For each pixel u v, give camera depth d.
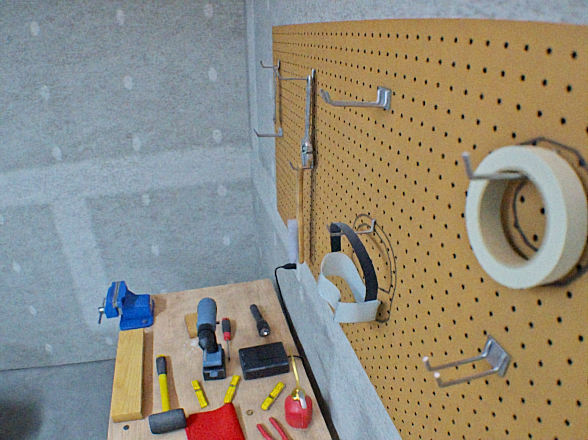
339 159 0.763
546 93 0.281
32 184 1.882
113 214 2.063
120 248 2.157
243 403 1.152
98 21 1.641
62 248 2.071
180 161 2.030
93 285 2.214
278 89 1.184
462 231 0.419
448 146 0.424
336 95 0.732
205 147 2.030
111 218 2.070
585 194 0.260
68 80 1.719
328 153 0.820
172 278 2.319
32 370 2.335
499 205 0.339
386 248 0.610
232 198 2.190
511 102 0.321
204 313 1.156
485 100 0.354
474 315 0.412
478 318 0.405
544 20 0.288
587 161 0.254
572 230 0.246
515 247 0.342
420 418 0.551
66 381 2.275
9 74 1.629
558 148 0.279
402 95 0.503
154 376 1.243
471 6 0.374
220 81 1.902
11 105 1.692
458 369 0.449
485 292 0.391
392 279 0.603
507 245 0.331
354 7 0.647
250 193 2.202
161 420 1.030
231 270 2.390
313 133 0.902
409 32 0.460
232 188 2.164
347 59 0.658
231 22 1.790
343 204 0.773
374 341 0.698
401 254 0.565
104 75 1.754
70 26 1.616
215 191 2.148
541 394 0.317
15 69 1.628
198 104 1.926
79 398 2.164
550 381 0.306
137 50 1.744
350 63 0.648
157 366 1.252
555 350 0.300
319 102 0.832
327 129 0.807
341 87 0.702
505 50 0.315
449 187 0.433
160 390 1.162
